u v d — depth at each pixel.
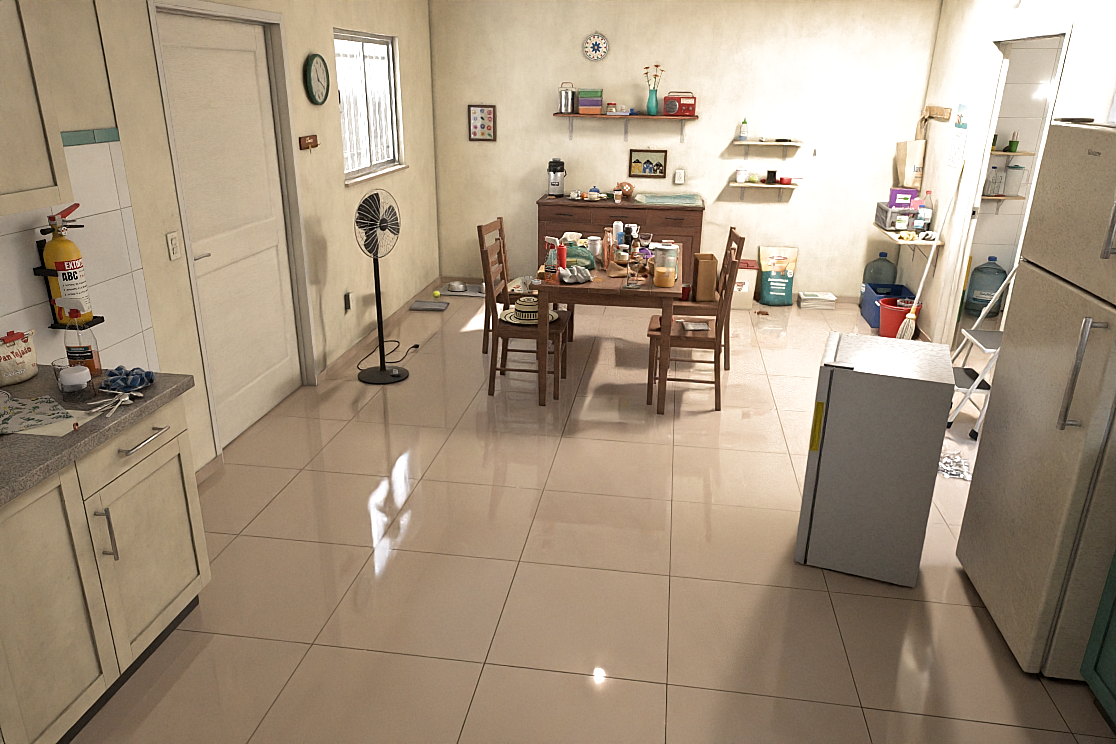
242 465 3.983
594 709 2.483
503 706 2.489
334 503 3.644
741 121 6.678
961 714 2.493
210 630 2.809
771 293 6.908
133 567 2.476
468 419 4.555
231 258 4.111
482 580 3.105
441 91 6.946
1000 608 2.807
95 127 3.005
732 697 2.541
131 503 2.446
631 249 4.983
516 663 2.671
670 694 2.548
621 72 6.682
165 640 2.758
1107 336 2.241
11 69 2.233
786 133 6.660
